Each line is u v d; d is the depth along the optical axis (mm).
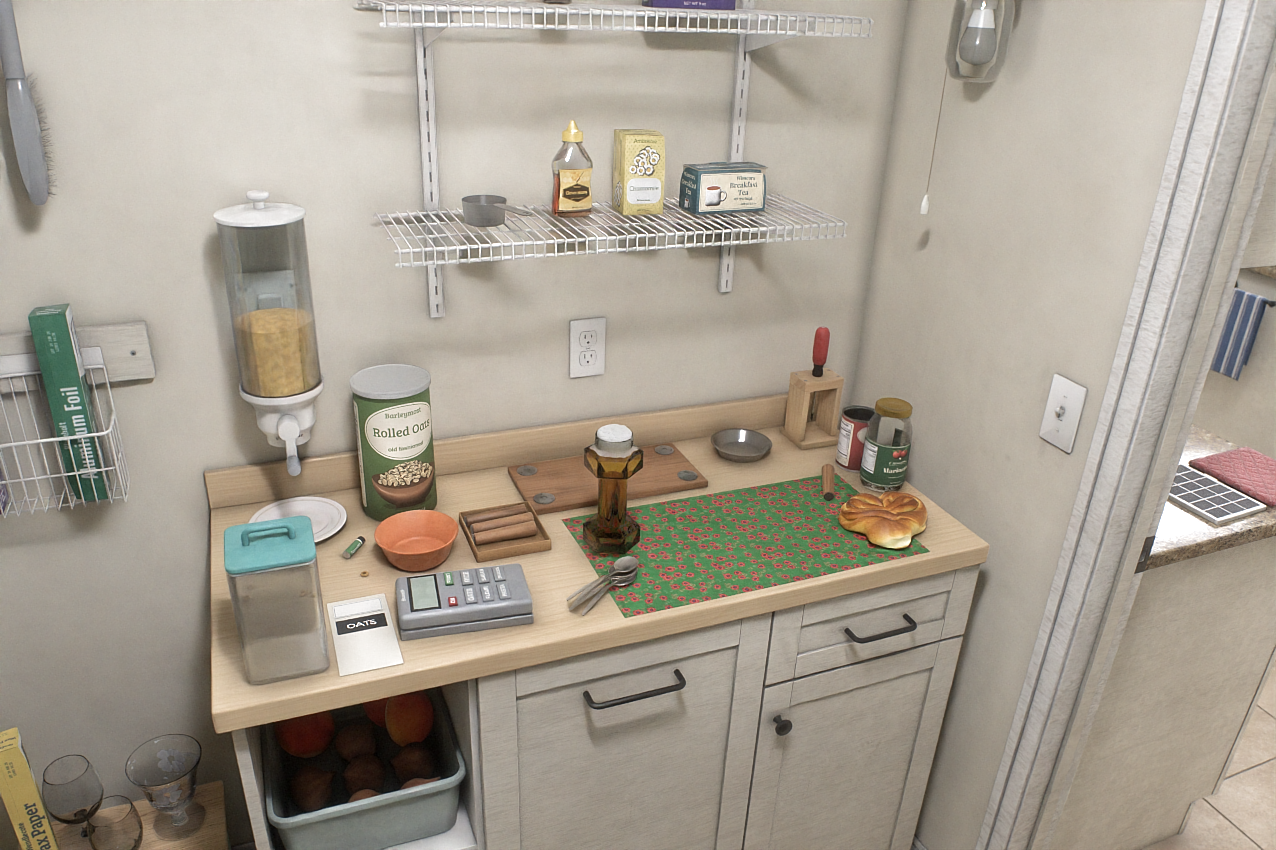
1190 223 1259
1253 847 2178
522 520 1595
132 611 1665
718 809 1674
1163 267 1305
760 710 1601
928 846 2030
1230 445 2045
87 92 1312
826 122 1778
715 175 1569
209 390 1555
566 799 1516
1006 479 1667
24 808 1532
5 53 1205
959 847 1928
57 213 1361
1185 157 1249
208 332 1515
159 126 1365
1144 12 1283
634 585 1475
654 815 1615
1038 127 1490
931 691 1756
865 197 1881
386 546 1513
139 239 1419
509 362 1741
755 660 1536
